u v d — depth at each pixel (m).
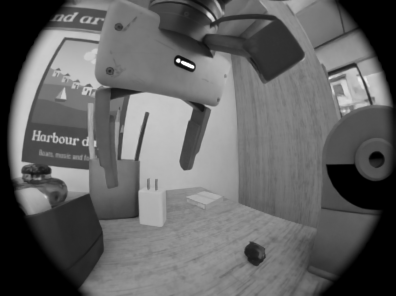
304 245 0.081
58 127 0.197
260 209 0.375
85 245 0.051
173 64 0.070
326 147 0.062
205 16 0.059
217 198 0.234
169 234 0.124
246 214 0.177
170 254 0.090
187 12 0.052
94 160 0.133
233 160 0.487
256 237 0.114
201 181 0.397
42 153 0.167
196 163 0.395
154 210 0.142
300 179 0.275
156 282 0.056
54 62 0.183
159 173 0.328
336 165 0.055
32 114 0.153
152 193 0.146
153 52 0.058
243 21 0.427
